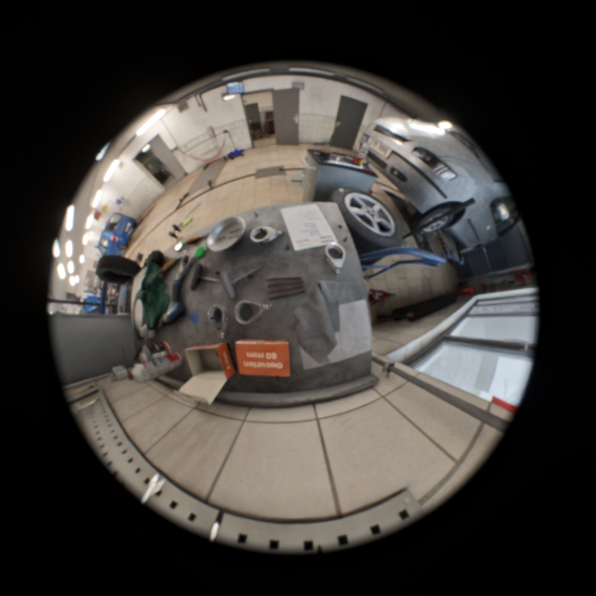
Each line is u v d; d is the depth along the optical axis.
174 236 1.191
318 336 0.309
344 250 0.307
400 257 1.248
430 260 0.330
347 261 0.326
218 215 1.286
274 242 0.329
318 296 0.294
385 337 0.668
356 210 0.496
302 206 0.340
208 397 0.166
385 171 0.440
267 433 0.163
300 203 0.341
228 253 0.328
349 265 0.326
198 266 0.306
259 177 1.353
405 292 1.214
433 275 1.243
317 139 1.342
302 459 0.093
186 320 0.315
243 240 0.331
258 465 0.077
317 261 0.326
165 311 0.312
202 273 0.325
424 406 0.094
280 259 0.326
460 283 1.224
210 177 1.401
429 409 0.078
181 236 1.275
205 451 0.075
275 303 0.319
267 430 0.173
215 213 1.291
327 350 0.308
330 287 0.314
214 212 1.293
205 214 1.296
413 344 0.434
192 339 0.311
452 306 0.653
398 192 1.397
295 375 0.307
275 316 0.317
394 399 0.171
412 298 1.210
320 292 0.294
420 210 0.477
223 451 0.091
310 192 0.769
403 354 0.431
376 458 0.055
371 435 0.107
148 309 0.267
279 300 0.319
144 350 0.192
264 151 1.496
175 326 0.313
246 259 0.326
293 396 0.278
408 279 1.227
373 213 0.503
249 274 0.323
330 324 0.294
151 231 1.334
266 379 0.305
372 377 0.274
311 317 0.305
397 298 1.208
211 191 1.350
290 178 1.341
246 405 0.267
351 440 0.114
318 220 0.335
